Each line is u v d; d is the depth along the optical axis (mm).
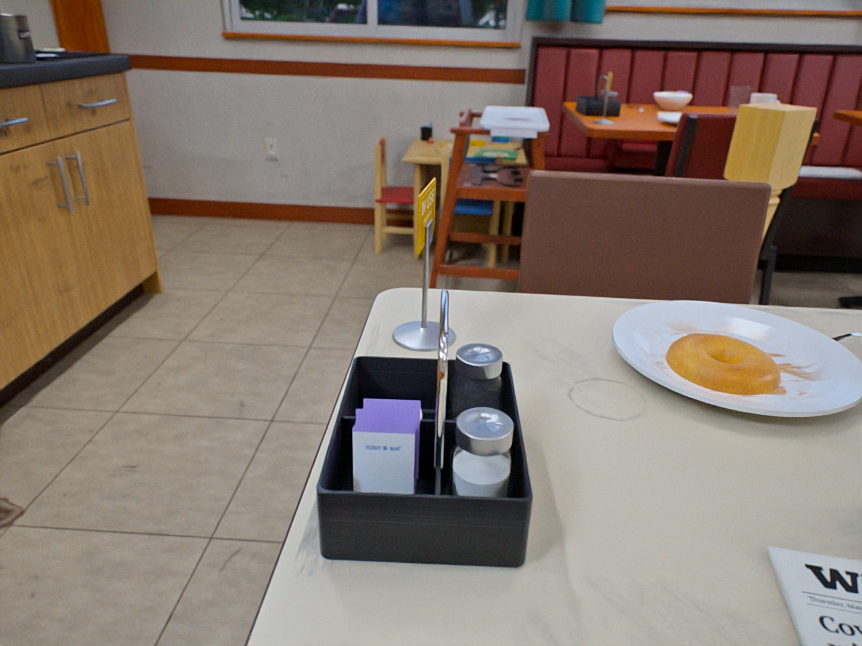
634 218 1022
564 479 473
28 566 1327
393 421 416
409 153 2922
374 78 3244
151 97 3362
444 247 2650
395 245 3270
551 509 444
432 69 3208
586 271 1053
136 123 3425
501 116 2462
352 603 368
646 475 480
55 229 1933
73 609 1235
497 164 2683
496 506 372
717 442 522
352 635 349
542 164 2235
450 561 392
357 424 412
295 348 2223
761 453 510
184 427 1781
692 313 715
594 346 671
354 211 3554
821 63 3005
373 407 444
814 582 385
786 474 487
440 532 382
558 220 1038
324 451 495
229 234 3353
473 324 711
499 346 665
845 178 2894
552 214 1037
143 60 3281
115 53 3276
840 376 593
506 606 369
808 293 2828
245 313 2472
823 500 462
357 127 3358
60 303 1975
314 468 476
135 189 2380
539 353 653
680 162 1827
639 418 550
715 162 1852
